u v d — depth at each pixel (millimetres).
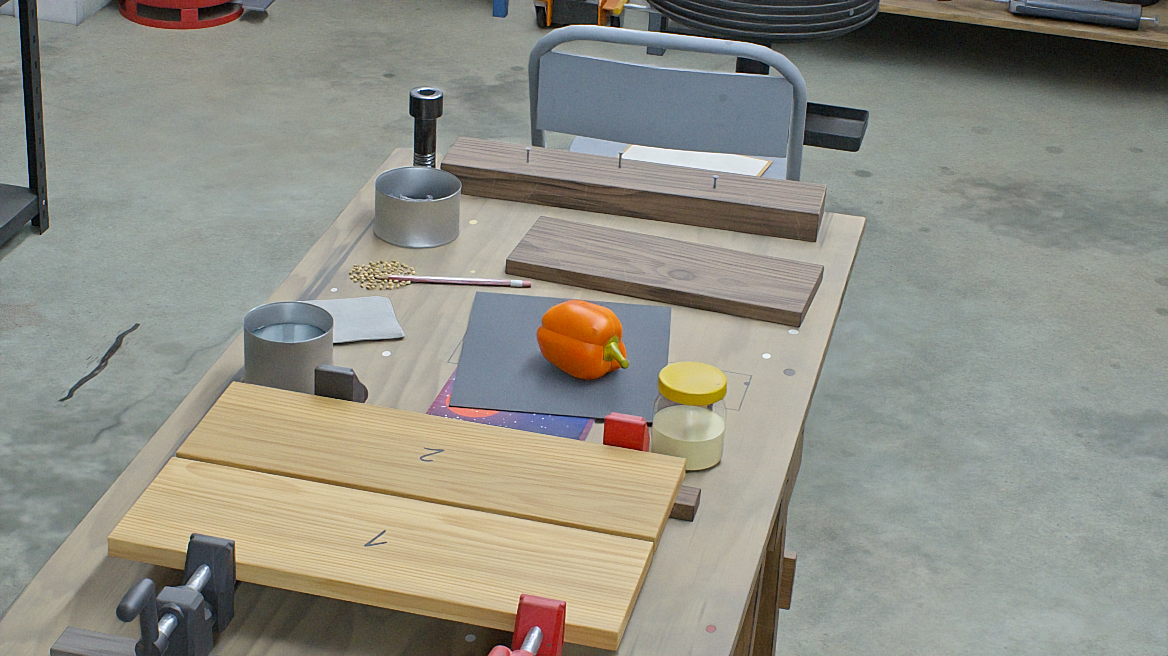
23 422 3619
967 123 5040
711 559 2024
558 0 5344
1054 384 3945
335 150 4690
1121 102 5217
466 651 1876
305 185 4521
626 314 2438
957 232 4503
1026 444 3748
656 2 3826
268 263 4192
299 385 2214
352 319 2396
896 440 3734
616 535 1930
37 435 3585
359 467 1996
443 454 2024
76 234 4255
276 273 4157
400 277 2485
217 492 1945
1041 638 3242
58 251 4185
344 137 4756
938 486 3609
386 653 1867
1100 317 4195
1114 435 3793
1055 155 4900
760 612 2894
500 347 2352
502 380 2288
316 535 1894
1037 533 3498
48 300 4006
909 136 4950
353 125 4818
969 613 3289
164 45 5182
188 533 1885
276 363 2200
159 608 1766
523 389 2274
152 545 1866
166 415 3666
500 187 2697
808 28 3732
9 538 3317
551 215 2673
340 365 2309
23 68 4133
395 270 2515
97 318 3955
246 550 1867
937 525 3502
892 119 5035
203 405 2218
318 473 1982
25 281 4067
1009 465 3682
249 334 2203
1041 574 3394
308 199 4461
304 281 2477
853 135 3986
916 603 3304
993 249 4440
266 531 1895
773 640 2926
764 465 2178
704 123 3163
